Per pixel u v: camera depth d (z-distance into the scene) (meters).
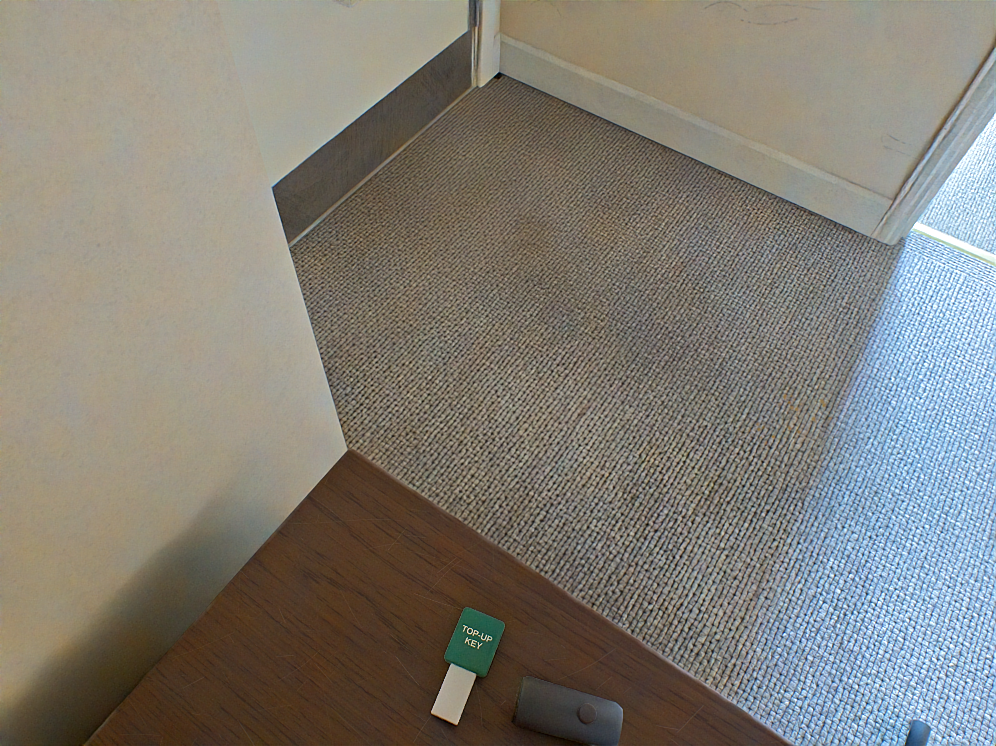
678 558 1.412
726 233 1.896
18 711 0.479
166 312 0.411
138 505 0.478
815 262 1.851
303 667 0.475
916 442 1.573
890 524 1.466
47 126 0.300
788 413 1.602
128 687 0.585
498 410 1.580
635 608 1.357
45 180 0.311
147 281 0.388
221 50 0.354
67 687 0.513
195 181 0.381
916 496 1.502
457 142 2.056
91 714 0.558
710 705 0.471
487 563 0.518
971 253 1.885
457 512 1.448
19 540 0.403
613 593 1.371
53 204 0.319
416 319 1.708
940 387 1.654
